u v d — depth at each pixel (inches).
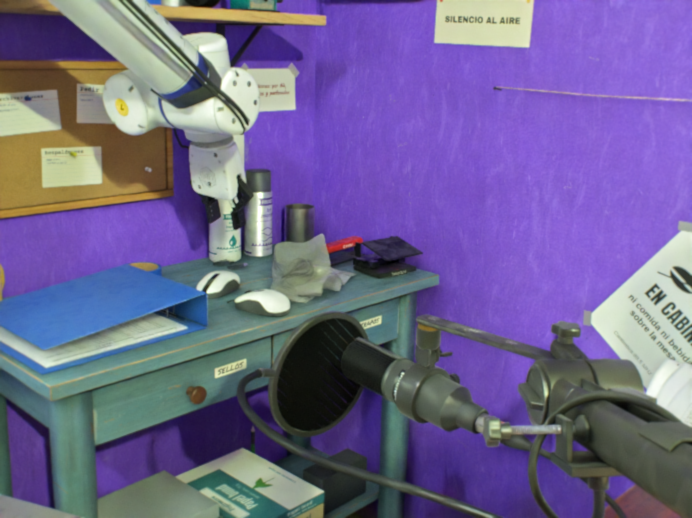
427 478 79.17
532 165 65.50
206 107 46.86
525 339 68.64
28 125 60.55
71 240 65.53
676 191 57.70
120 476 73.56
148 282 57.81
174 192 71.78
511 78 65.58
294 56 78.73
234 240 72.65
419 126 72.94
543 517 70.27
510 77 65.63
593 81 60.73
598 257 62.73
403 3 71.99
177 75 45.04
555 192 64.44
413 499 80.98
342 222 81.75
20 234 62.35
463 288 72.38
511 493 72.28
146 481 68.85
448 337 74.49
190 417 78.15
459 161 70.48
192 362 55.31
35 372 48.06
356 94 77.66
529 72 64.35
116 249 68.68
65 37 61.88
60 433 49.30
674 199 57.89
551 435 68.35
